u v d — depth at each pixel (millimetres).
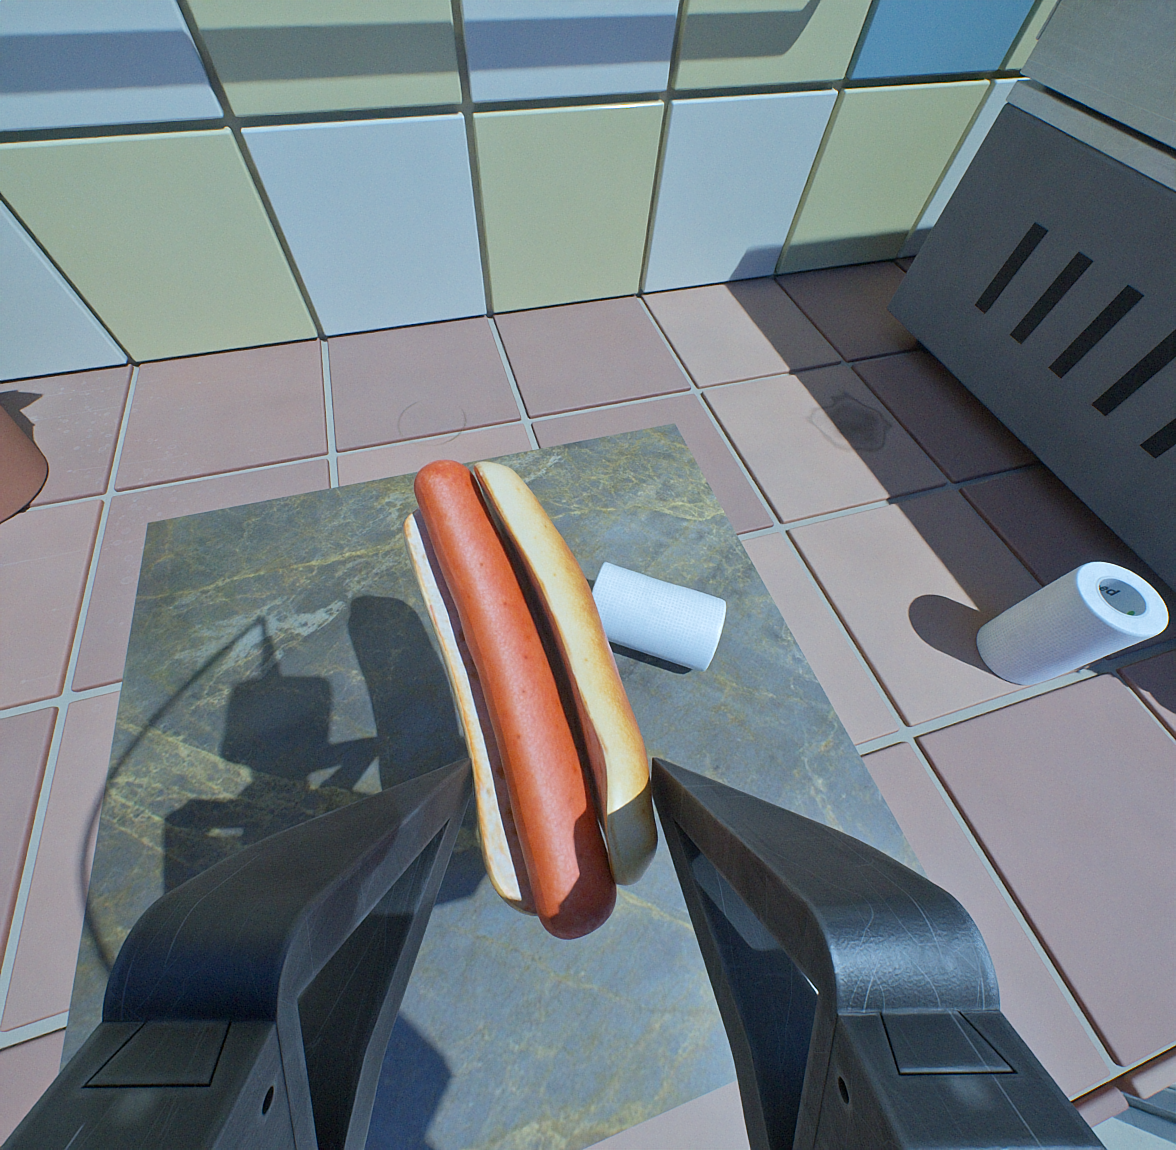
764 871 75
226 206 366
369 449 403
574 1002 228
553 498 378
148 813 260
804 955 65
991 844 269
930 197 527
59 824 258
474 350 466
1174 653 333
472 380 445
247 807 264
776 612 335
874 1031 57
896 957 59
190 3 288
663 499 381
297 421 411
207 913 61
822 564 358
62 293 381
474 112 367
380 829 87
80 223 351
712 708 300
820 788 279
